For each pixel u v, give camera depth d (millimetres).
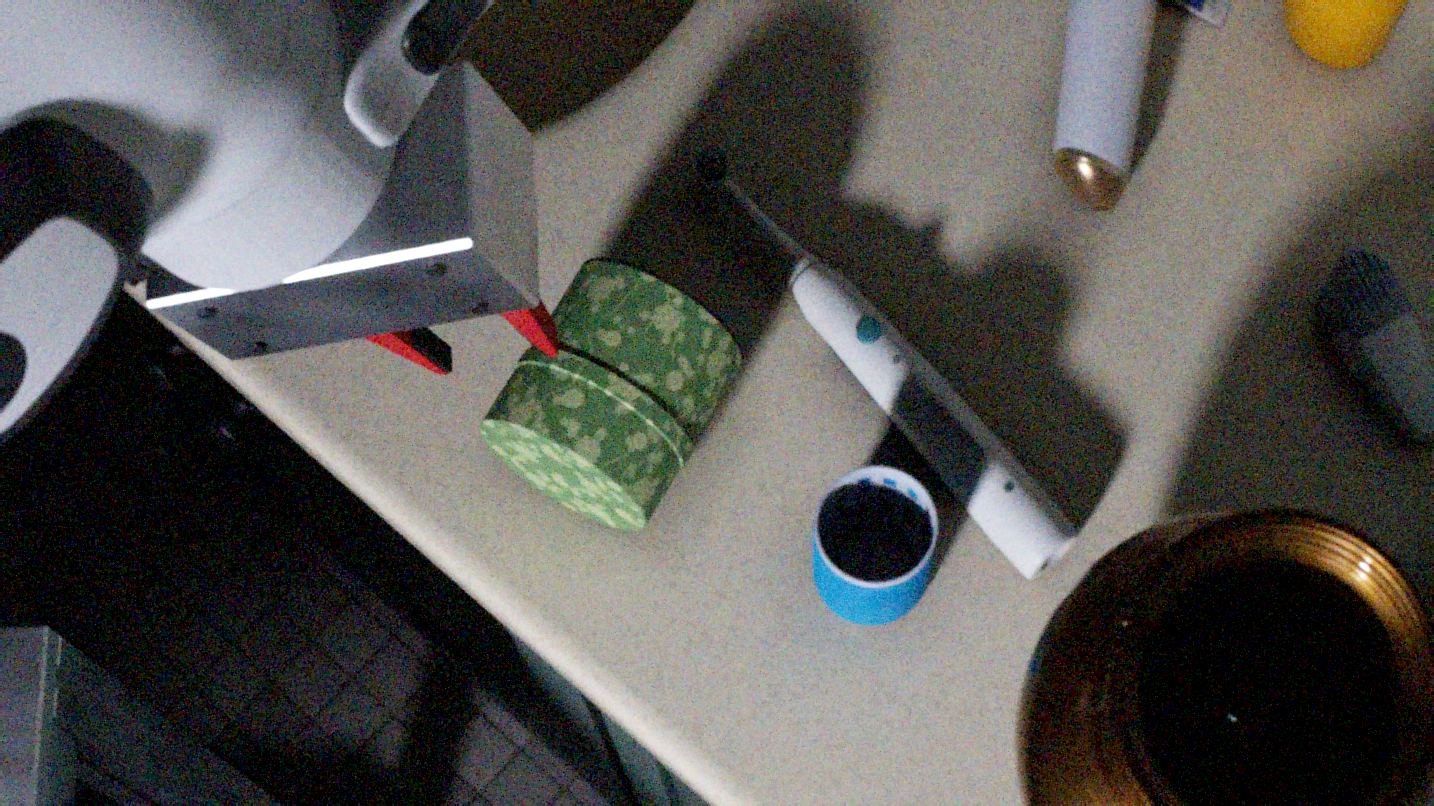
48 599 1774
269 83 479
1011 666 723
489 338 841
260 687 1686
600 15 1064
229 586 1734
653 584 777
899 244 810
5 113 427
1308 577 591
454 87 561
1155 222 782
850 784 721
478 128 560
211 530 1761
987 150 817
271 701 1678
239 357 628
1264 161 779
